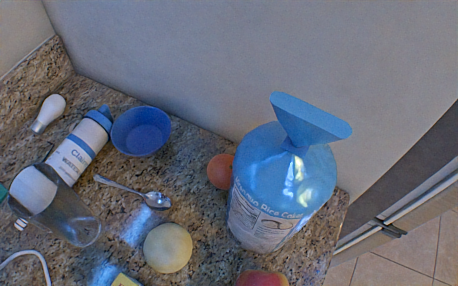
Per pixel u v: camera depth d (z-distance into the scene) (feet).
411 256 4.043
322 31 0.859
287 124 0.690
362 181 1.340
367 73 0.890
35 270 1.154
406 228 1.709
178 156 1.548
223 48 1.124
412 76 0.806
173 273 1.204
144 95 1.713
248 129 1.474
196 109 1.561
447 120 0.993
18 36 1.406
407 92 0.858
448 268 3.890
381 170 1.211
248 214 0.886
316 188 0.779
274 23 0.924
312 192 0.773
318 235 1.321
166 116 1.532
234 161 0.859
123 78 1.677
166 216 1.356
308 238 1.313
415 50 0.738
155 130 1.610
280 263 1.244
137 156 1.413
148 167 1.503
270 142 0.835
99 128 1.432
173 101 1.609
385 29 0.743
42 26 1.536
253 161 0.818
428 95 0.821
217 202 1.407
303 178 0.776
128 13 1.210
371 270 3.942
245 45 1.060
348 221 2.010
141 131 1.604
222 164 1.345
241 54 1.105
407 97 0.872
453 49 0.667
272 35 0.966
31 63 1.521
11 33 1.353
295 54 0.982
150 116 1.595
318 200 0.772
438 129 1.048
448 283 3.748
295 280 1.200
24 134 1.594
